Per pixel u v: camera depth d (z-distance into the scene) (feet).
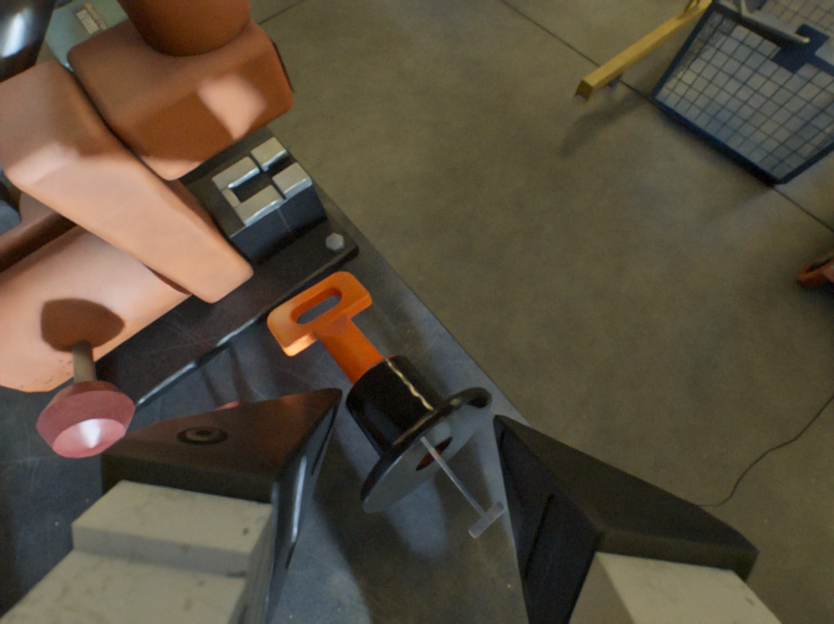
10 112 0.398
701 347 3.644
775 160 4.131
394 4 5.634
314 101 4.982
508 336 3.756
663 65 4.993
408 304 0.774
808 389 3.466
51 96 0.404
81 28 0.817
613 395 3.518
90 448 0.460
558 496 0.219
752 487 3.201
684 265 3.956
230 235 0.657
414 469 0.322
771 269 3.904
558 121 4.709
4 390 0.741
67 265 0.540
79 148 0.390
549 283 3.940
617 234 4.115
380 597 0.598
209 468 0.168
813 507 3.127
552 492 0.227
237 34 0.424
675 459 3.304
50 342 0.548
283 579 0.219
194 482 0.168
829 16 5.243
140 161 0.452
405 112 4.852
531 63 5.087
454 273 4.021
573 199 4.294
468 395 0.300
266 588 0.182
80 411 0.453
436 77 5.055
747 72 4.613
